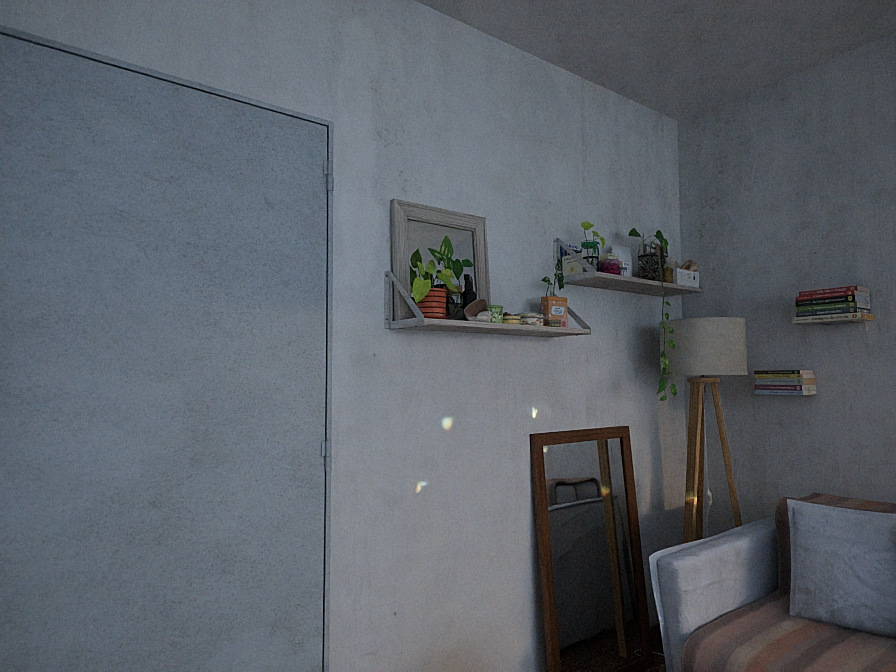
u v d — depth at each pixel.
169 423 1.474
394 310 1.860
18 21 1.338
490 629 2.066
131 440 1.422
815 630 1.791
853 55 2.347
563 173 2.426
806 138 2.473
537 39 2.243
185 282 1.514
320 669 1.680
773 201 2.570
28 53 1.344
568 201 2.436
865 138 2.301
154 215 1.479
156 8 1.512
